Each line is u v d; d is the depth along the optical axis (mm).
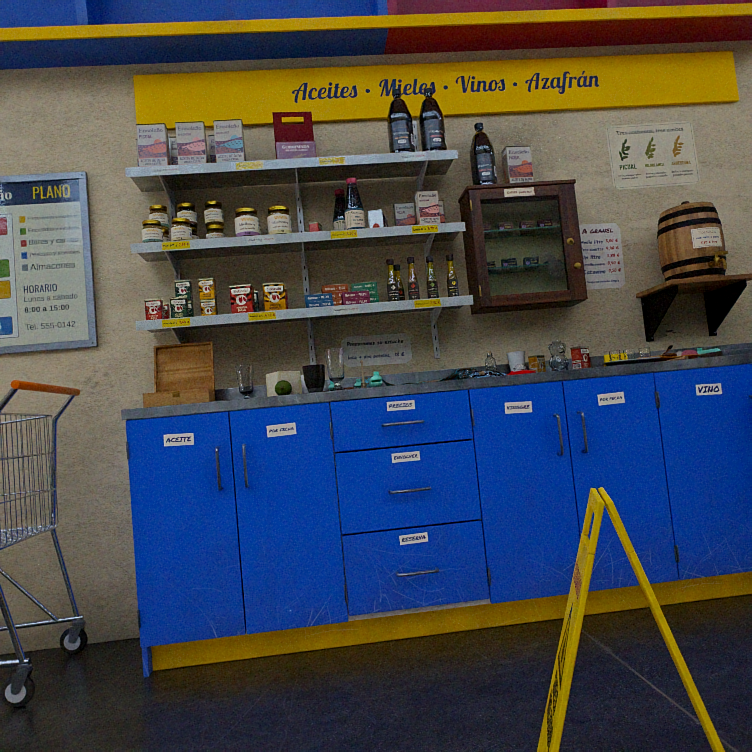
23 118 2681
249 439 2203
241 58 2773
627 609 2346
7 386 2592
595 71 2908
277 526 2188
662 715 1563
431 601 2215
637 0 2974
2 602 1986
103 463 2602
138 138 2499
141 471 2162
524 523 2266
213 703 1876
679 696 1651
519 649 2068
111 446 2610
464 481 2258
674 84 2938
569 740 1488
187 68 2761
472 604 2247
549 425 2302
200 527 2165
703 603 2340
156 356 2503
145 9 2761
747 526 2339
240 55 2750
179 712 1837
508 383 2298
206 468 2182
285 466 2206
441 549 2232
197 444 2186
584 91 2895
